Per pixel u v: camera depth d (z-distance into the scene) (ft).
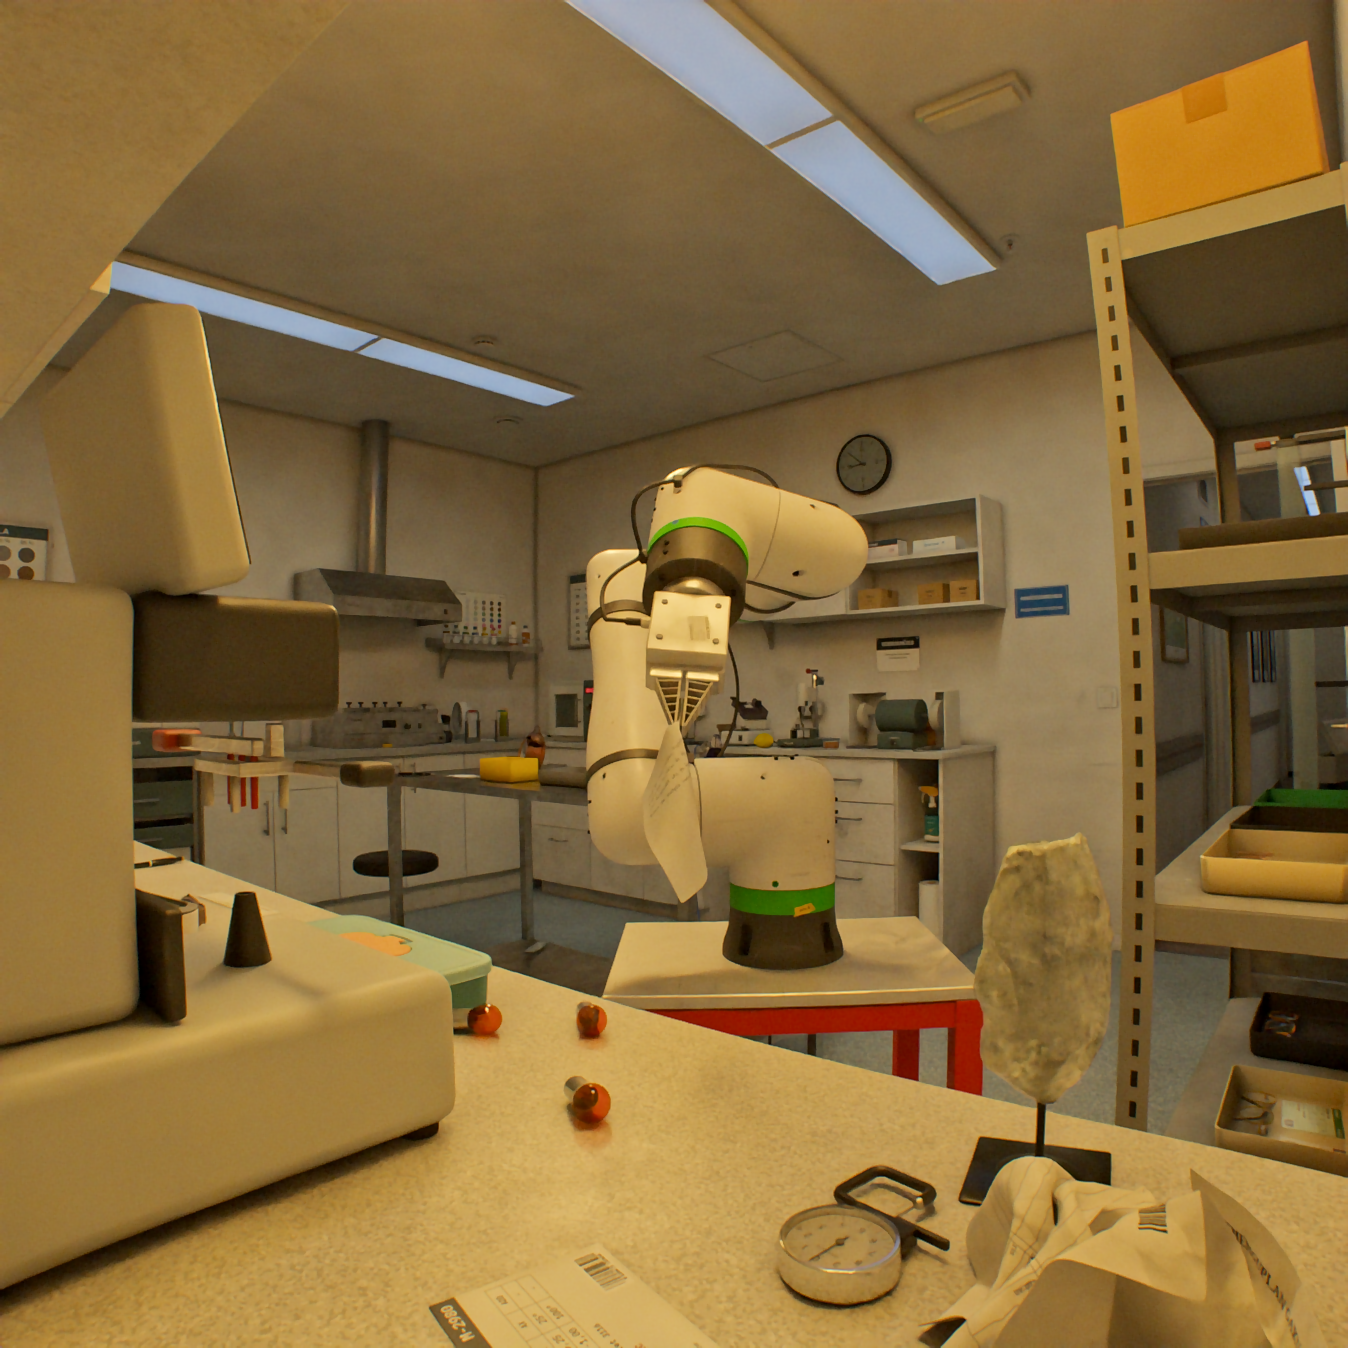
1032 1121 1.550
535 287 11.484
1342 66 5.489
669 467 18.194
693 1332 1.018
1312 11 6.218
